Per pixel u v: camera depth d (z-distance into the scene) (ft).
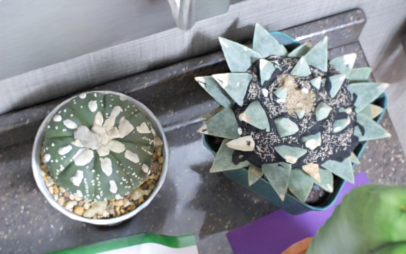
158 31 2.170
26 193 2.565
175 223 2.554
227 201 2.576
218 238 2.546
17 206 2.554
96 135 2.181
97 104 2.231
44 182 2.316
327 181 2.248
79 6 1.916
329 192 2.306
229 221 2.560
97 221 2.264
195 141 2.622
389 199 1.365
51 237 2.532
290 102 2.238
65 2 1.878
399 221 1.346
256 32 2.318
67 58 2.143
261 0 2.353
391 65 3.258
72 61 2.327
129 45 2.350
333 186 2.315
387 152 2.630
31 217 2.546
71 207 2.294
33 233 2.534
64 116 2.218
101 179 2.180
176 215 2.561
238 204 2.575
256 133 2.224
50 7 1.877
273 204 2.578
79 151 2.188
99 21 2.015
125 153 2.194
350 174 2.211
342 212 1.484
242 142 2.212
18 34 1.943
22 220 2.543
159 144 2.344
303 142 2.228
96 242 2.399
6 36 1.933
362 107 2.270
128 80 2.511
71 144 2.188
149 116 2.358
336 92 2.264
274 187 2.201
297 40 2.563
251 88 2.243
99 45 2.134
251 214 2.568
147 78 2.515
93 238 2.535
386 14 2.748
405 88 3.611
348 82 2.309
